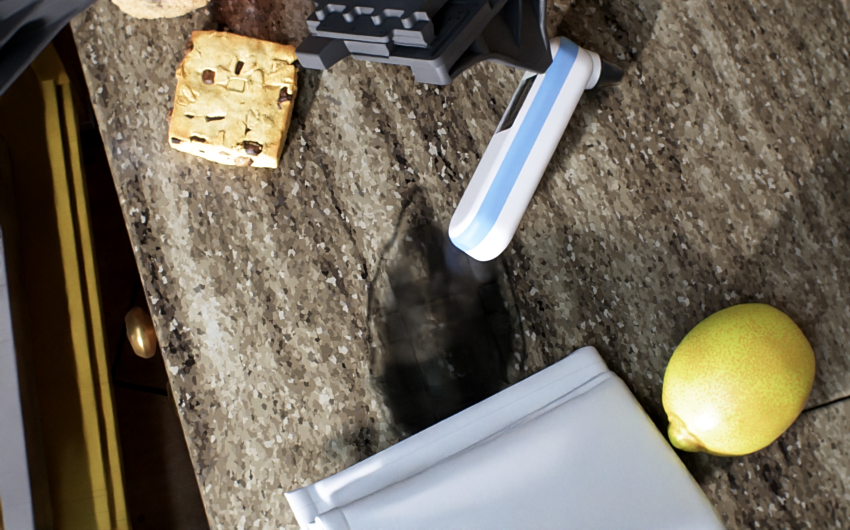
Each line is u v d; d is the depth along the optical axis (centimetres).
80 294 152.4
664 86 88.1
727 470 81.0
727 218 85.6
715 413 75.6
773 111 87.9
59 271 153.1
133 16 87.3
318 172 85.4
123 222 178.2
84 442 147.6
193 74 85.0
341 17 72.3
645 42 89.0
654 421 81.6
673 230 85.2
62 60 156.7
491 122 86.9
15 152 157.0
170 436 170.3
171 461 169.4
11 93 159.1
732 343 76.2
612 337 83.0
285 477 79.7
